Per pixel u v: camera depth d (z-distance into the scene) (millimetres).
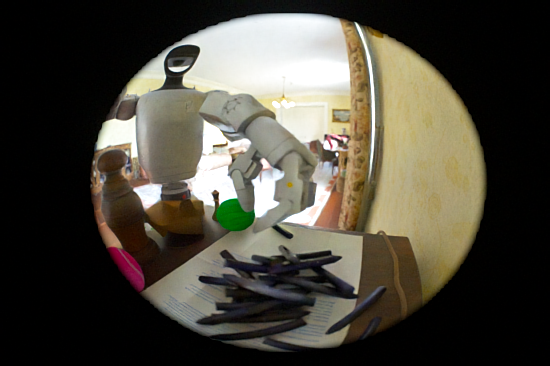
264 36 2440
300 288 152
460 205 145
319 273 168
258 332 91
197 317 102
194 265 188
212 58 3298
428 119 259
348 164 1264
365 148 924
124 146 2848
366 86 816
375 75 919
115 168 130
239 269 157
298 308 134
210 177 2936
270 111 203
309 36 2437
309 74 5065
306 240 266
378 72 823
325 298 147
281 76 5352
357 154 956
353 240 261
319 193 2778
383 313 109
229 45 2701
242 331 96
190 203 266
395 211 489
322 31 2142
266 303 117
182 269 175
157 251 187
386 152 766
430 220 234
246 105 193
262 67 4423
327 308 132
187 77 4282
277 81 5949
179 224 231
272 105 8244
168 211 271
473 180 117
